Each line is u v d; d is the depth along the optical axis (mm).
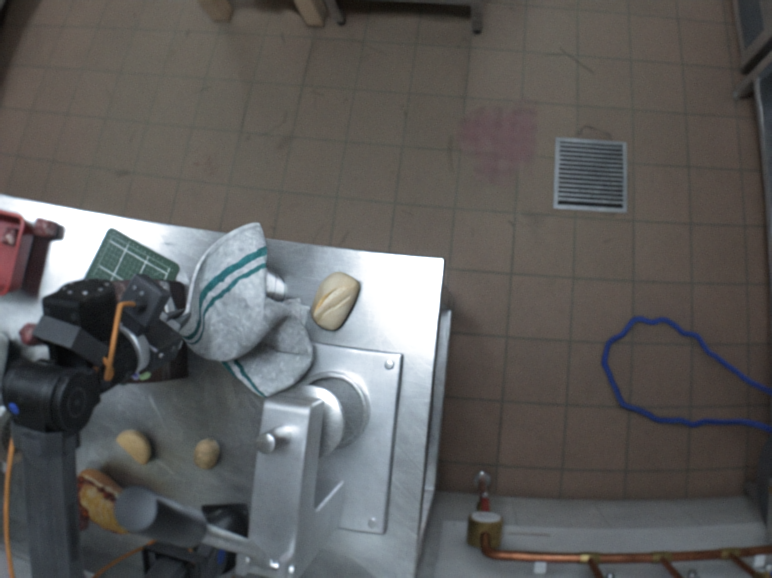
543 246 1801
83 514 682
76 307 452
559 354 1668
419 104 2000
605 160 1905
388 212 1853
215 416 817
